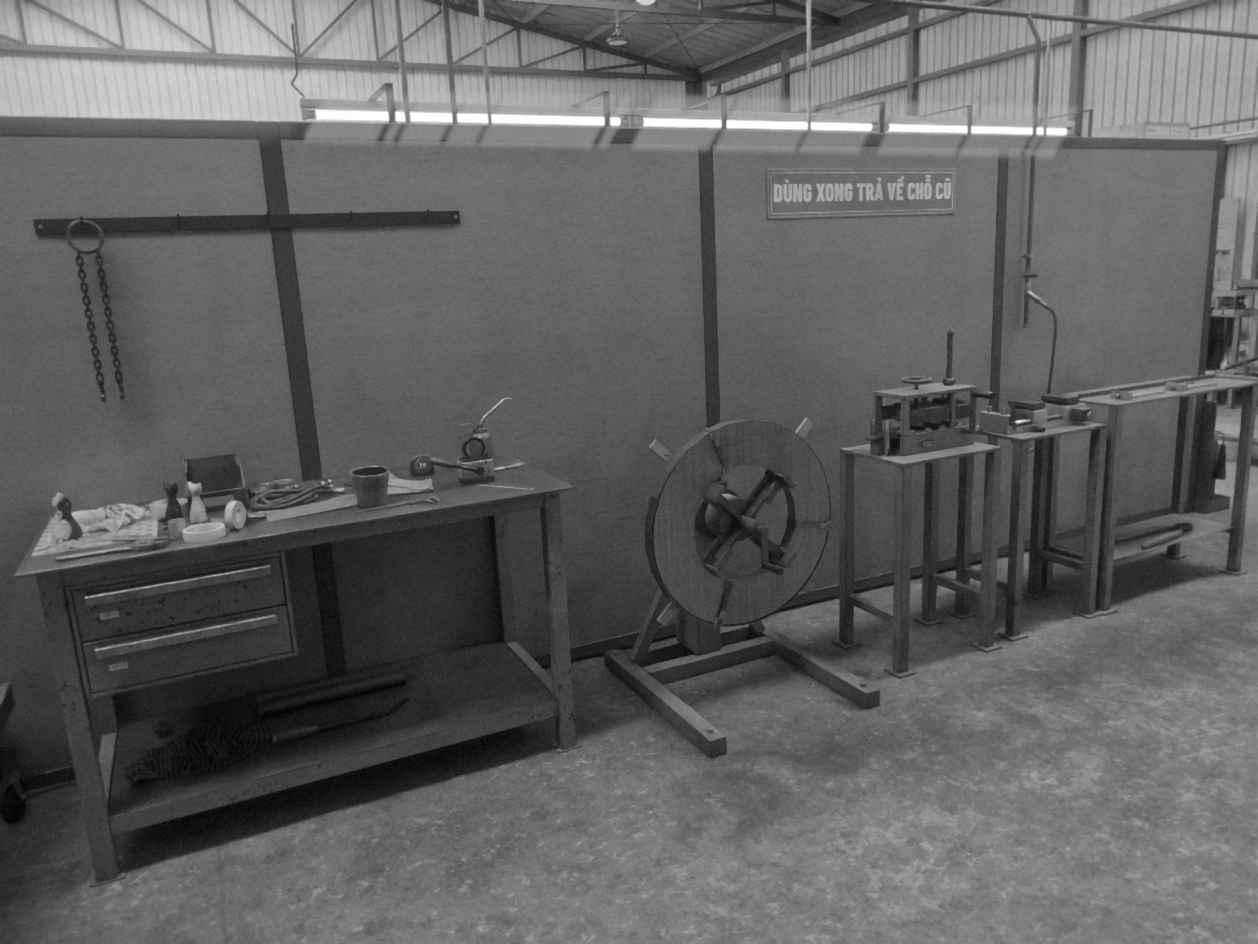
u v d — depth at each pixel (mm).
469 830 2494
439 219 2995
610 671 3429
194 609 2332
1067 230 4260
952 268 3996
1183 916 2047
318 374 2921
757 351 3630
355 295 2928
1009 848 2308
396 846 2440
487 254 3091
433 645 3250
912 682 3222
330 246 2870
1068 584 4074
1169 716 2907
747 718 3027
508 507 2659
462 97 14190
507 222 3102
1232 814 2399
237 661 2401
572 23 14322
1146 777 2583
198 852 2457
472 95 14251
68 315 2598
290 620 2442
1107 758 2688
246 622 2361
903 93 11740
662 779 2694
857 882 2211
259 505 2614
